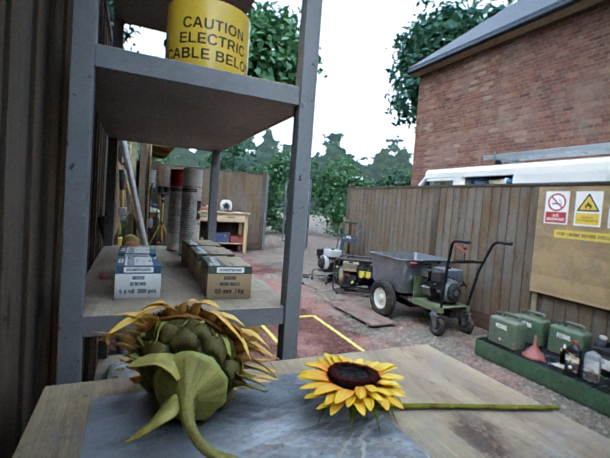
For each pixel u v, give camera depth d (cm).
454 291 363.7
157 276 71.8
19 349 50.2
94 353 166.5
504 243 346.8
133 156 552.3
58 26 60.9
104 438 39.8
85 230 57.5
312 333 340.3
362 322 384.8
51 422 42.1
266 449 40.0
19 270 48.0
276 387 53.6
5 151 39.5
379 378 48.4
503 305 371.6
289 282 72.1
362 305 452.5
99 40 122.5
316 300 459.8
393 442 42.8
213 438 41.1
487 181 642.6
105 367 131.6
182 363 40.3
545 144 726.4
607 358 262.5
